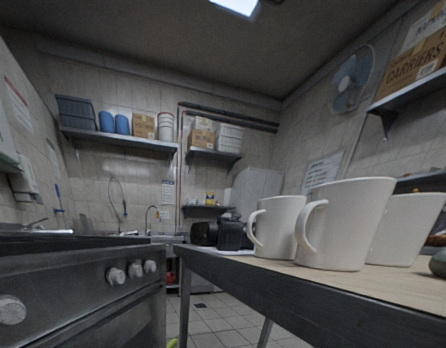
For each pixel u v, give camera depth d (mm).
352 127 1805
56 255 311
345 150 1874
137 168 2430
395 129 1522
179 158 2510
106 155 2282
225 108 2400
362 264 210
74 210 2397
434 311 104
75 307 404
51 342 347
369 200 175
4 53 1149
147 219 2745
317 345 211
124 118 2018
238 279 291
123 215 2633
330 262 213
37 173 1459
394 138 1533
